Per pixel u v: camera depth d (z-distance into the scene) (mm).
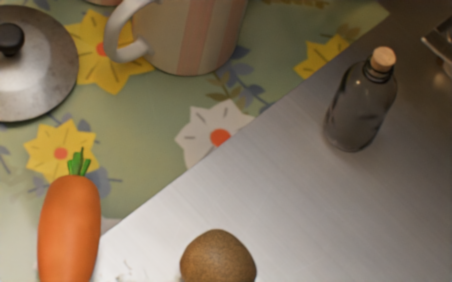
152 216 761
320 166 796
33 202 756
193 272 707
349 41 855
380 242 769
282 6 866
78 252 696
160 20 772
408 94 836
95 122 794
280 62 838
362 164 800
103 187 767
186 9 749
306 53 845
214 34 778
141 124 797
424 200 790
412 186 795
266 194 779
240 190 778
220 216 766
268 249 757
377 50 729
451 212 787
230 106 813
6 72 786
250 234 762
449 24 824
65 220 705
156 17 773
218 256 706
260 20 857
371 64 733
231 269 705
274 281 745
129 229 754
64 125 790
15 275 727
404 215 782
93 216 717
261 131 805
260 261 752
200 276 705
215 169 785
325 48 850
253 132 804
